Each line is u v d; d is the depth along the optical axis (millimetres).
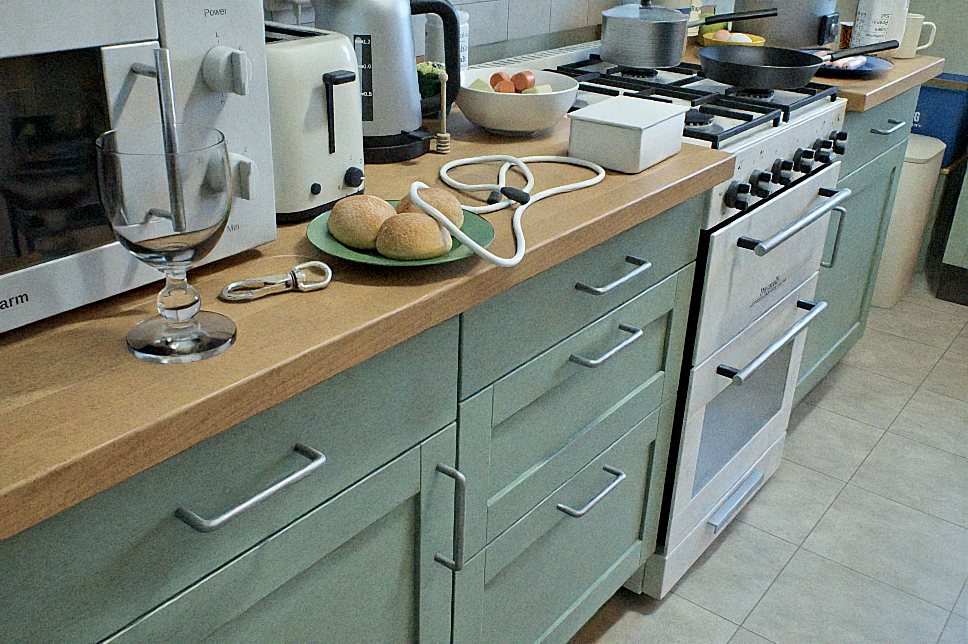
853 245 2276
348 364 825
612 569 1597
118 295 863
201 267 930
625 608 1818
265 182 927
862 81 1954
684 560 1832
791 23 2169
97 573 722
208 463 781
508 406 1151
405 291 896
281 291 877
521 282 1017
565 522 1404
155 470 738
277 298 870
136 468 672
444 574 1145
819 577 1920
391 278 922
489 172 1261
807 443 2380
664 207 1248
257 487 837
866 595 1877
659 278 1400
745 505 2133
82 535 700
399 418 978
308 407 860
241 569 851
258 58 877
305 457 877
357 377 904
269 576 885
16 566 663
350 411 910
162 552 769
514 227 1051
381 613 1073
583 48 2008
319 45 1014
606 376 1370
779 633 1772
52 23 715
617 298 1307
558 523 1385
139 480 728
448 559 1108
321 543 934
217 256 906
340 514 945
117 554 732
